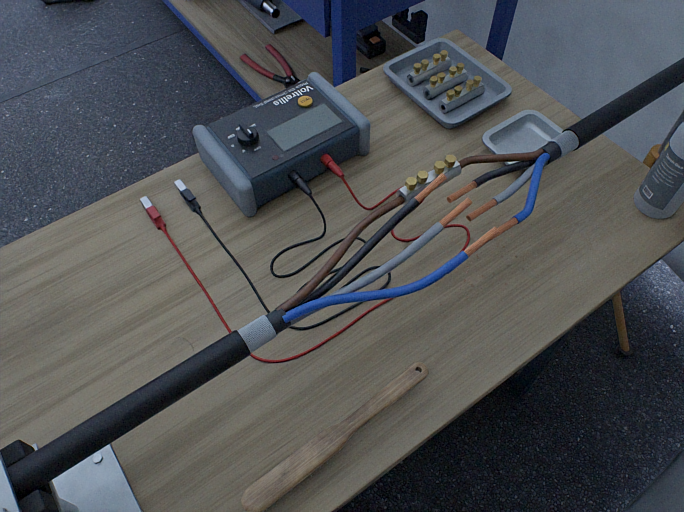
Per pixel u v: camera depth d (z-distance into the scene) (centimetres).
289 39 194.2
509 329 76.3
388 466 66.4
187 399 71.2
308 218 87.2
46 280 81.3
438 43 107.3
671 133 106.0
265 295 79.6
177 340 75.8
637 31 134.1
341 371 73.1
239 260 82.9
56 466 51.3
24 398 71.4
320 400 70.9
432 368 73.2
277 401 70.9
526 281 80.5
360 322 77.1
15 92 212.5
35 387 72.2
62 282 81.0
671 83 80.3
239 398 71.2
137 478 65.9
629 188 90.1
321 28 121.0
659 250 83.3
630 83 142.6
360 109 100.9
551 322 76.8
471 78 104.8
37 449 56.1
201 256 83.4
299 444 67.9
